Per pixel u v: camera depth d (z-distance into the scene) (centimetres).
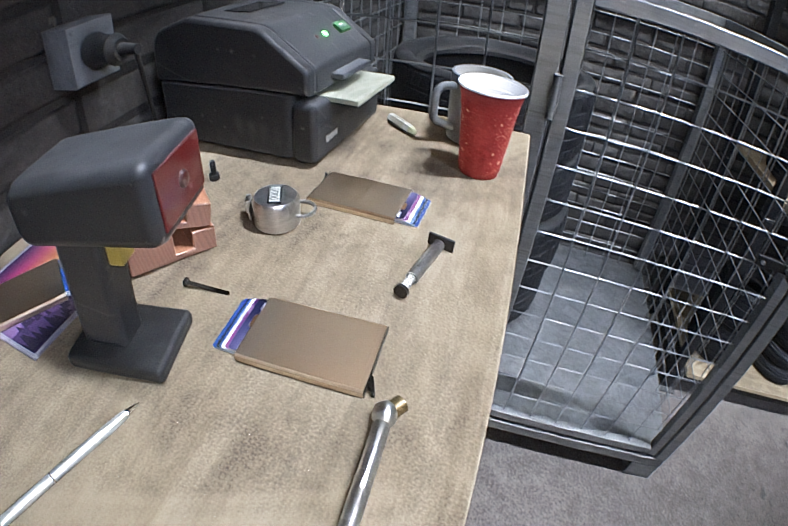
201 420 27.9
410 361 32.4
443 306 36.7
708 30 54.0
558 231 137.2
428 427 28.4
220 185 49.5
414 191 49.8
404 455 26.9
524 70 148.3
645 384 140.2
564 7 61.2
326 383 30.0
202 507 23.6
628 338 156.3
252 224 44.1
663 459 117.7
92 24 38.9
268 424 28.1
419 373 31.7
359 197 47.0
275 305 35.0
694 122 139.9
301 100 48.8
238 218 44.8
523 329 158.6
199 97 52.1
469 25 152.1
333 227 44.1
